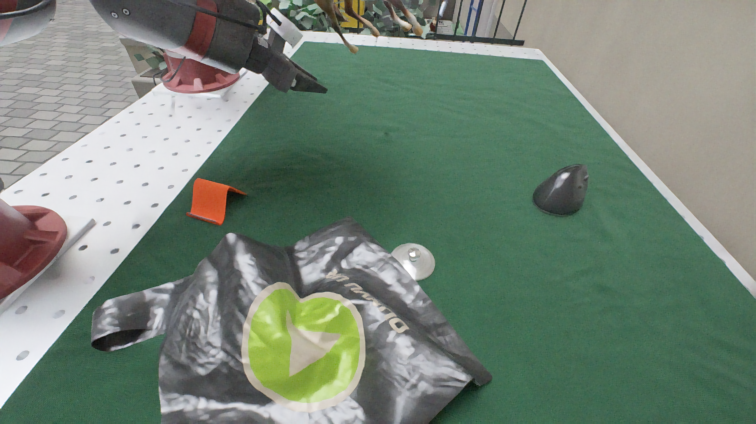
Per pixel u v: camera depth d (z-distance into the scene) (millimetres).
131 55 2047
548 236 537
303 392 343
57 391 339
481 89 979
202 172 624
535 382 366
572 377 372
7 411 323
